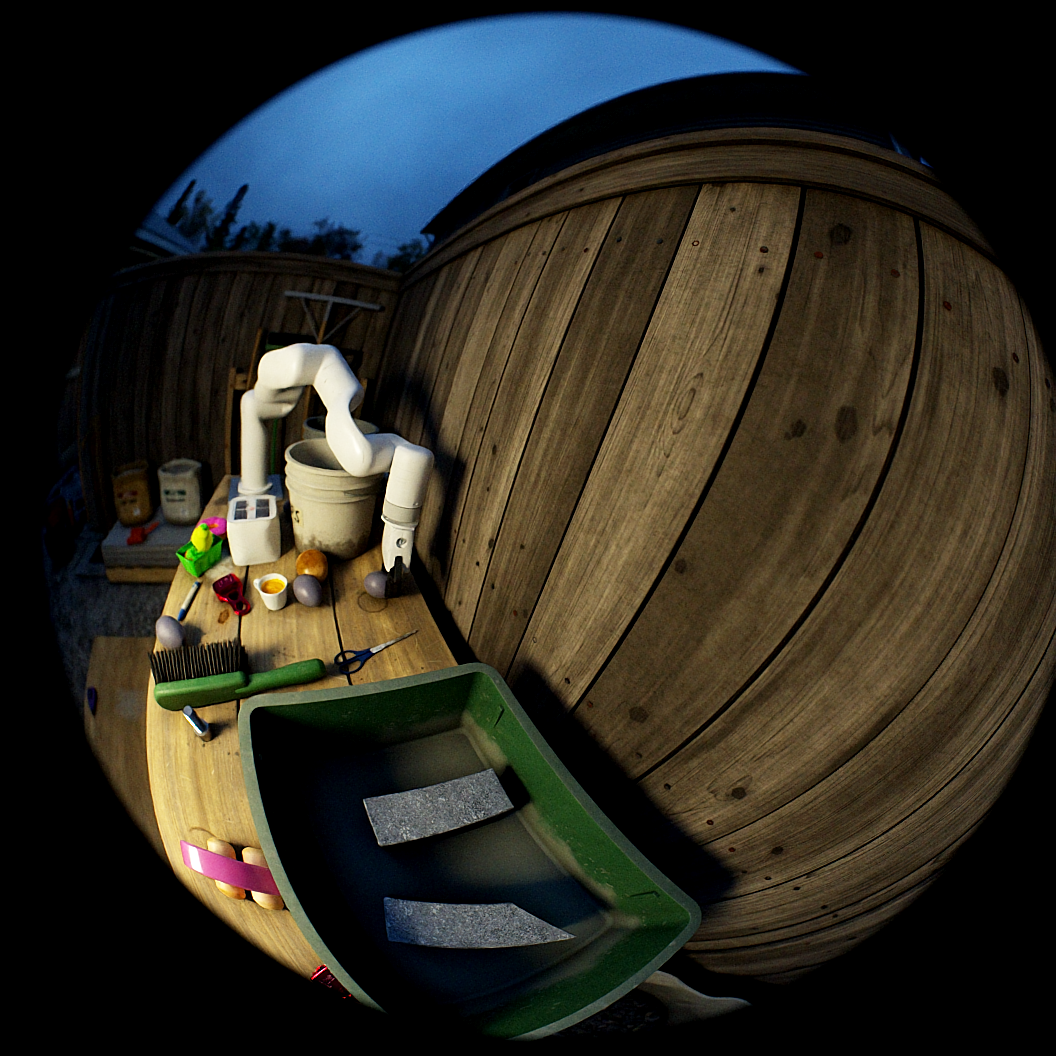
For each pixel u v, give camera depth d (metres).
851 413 0.171
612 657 0.362
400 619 0.576
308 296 1.025
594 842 0.226
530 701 0.483
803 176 0.108
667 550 0.309
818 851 0.127
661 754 0.301
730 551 0.260
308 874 0.093
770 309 0.207
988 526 0.076
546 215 0.425
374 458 0.463
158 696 0.128
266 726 0.199
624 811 0.333
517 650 0.509
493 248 0.587
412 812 0.221
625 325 0.333
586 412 0.385
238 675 0.258
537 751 0.301
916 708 0.111
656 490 0.316
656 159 0.231
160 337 0.470
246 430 0.578
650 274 0.298
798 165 0.103
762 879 0.159
